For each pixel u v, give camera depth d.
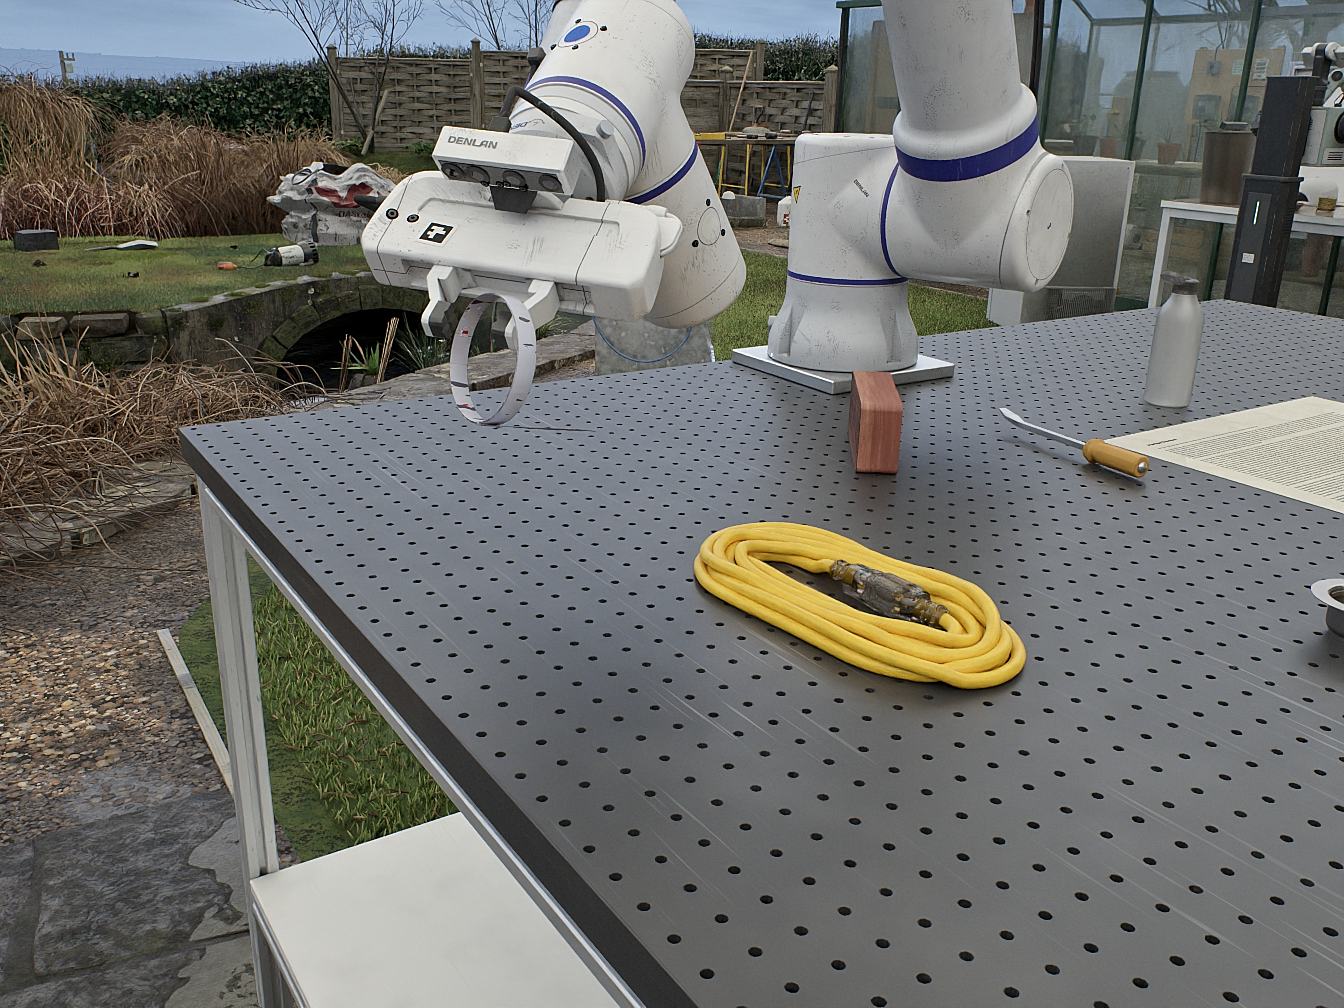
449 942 1.296
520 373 0.703
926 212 1.342
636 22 0.844
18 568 2.641
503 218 0.774
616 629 0.801
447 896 1.370
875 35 8.114
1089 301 5.833
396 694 0.748
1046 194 1.323
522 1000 1.216
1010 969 0.496
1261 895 0.547
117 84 16.192
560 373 4.895
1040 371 1.591
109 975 1.548
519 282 0.761
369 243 0.770
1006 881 0.552
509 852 0.656
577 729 0.676
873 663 0.744
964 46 1.195
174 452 3.349
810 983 0.486
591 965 0.583
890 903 0.535
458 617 0.814
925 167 1.295
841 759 0.650
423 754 0.754
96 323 5.775
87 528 2.968
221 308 6.046
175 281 6.782
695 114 12.910
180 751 2.076
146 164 10.009
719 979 0.487
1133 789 0.629
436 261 0.758
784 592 0.820
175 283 6.752
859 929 0.518
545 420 1.300
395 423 1.275
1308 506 1.080
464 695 0.709
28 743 2.090
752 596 0.826
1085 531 1.004
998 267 1.333
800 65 15.501
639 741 0.664
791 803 0.609
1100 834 0.592
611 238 0.747
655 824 0.589
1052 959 0.503
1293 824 0.601
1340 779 0.643
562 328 6.267
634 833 0.586
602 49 0.821
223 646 1.290
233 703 1.316
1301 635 0.816
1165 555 0.955
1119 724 0.694
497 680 0.728
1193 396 1.475
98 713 2.194
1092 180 5.617
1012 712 0.705
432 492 1.061
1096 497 1.090
